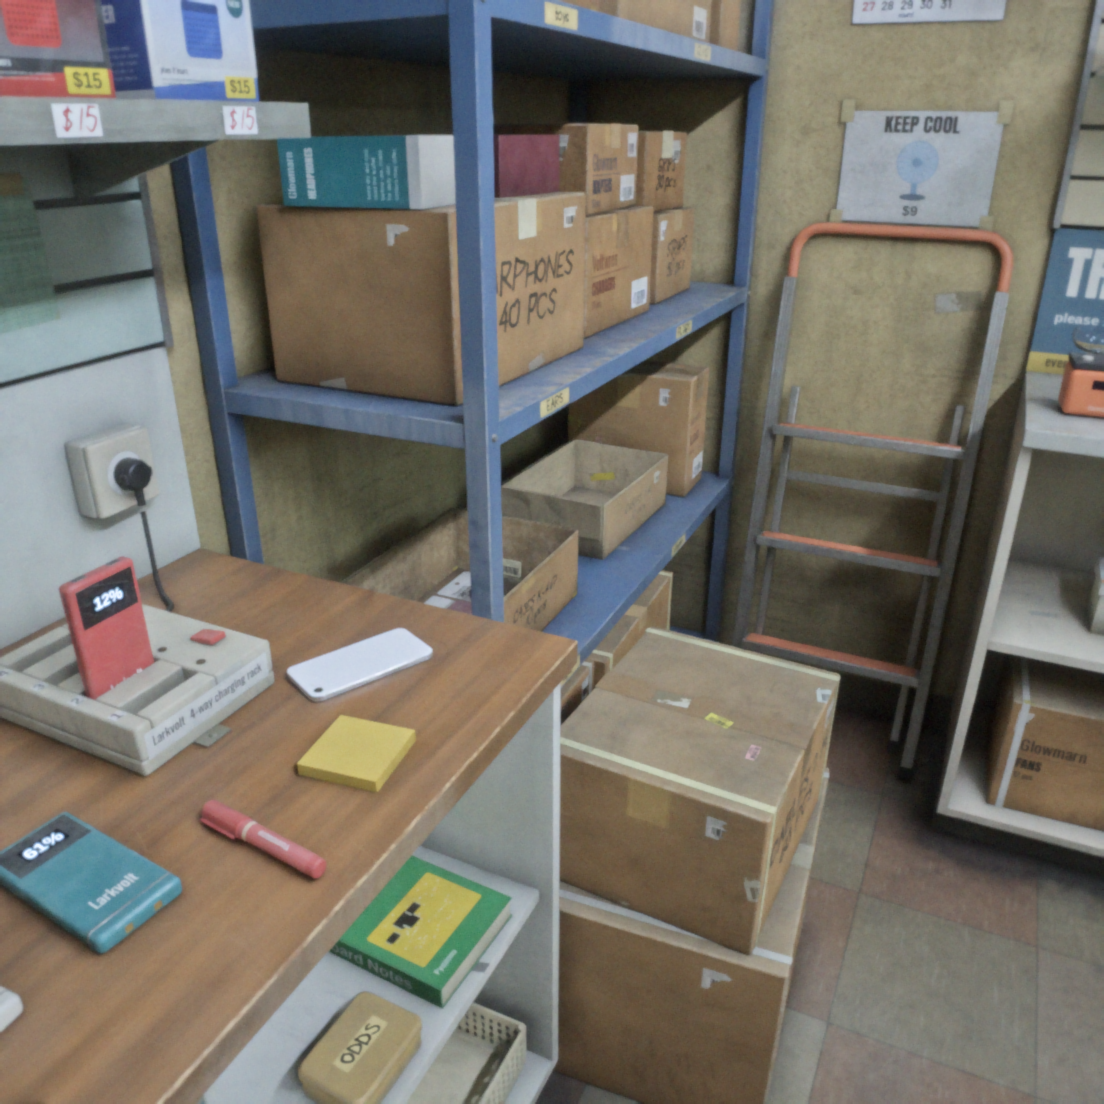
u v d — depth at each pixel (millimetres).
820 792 1399
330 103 1276
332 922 637
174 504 1141
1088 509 1793
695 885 1131
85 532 1029
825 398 1958
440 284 1022
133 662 824
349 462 1475
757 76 1738
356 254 1057
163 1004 566
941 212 1720
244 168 1157
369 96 1348
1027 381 1675
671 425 1932
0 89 626
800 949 1557
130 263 1009
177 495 1143
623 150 1472
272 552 1347
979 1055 1368
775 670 1331
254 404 1140
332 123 1288
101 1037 544
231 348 1152
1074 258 1643
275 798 745
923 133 1682
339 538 1489
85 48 677
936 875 1710
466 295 946
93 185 914
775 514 2003
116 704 780
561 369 1244
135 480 1004
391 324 1072
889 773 1987
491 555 1066
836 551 1899
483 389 981
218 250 1102
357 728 814
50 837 678
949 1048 1380
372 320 1082
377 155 991
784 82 1756
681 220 1754
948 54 1620
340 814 728
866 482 1910
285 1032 949
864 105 1711
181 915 632
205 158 1057
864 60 1682
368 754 780
